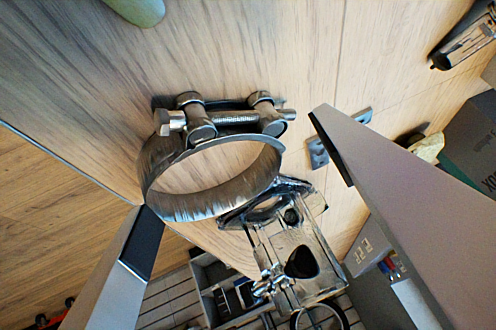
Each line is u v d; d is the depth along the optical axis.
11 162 0.964
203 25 0.131
